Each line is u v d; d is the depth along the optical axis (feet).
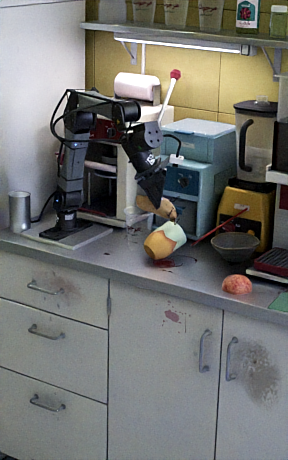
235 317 7.870
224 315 7.927
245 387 8.014
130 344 8.607
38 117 9.754
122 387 8.813
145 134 7.638
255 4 8.751
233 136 9.259
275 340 7.710
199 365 8.059
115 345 8.714
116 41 10.089
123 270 8.328
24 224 9.207
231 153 9.299
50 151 10.057
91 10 10.156
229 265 8.519
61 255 8.671
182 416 8.499
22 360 9.480
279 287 8.030
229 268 8.444
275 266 8.054
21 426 9.773
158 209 8.055
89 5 10.152
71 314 8.918
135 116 7.911
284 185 8.347
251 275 8.289
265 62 9.176
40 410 9.539
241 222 8.806
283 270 8.021
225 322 7.942
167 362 8.420
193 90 9.724
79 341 8.958
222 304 7.808
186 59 9.667
